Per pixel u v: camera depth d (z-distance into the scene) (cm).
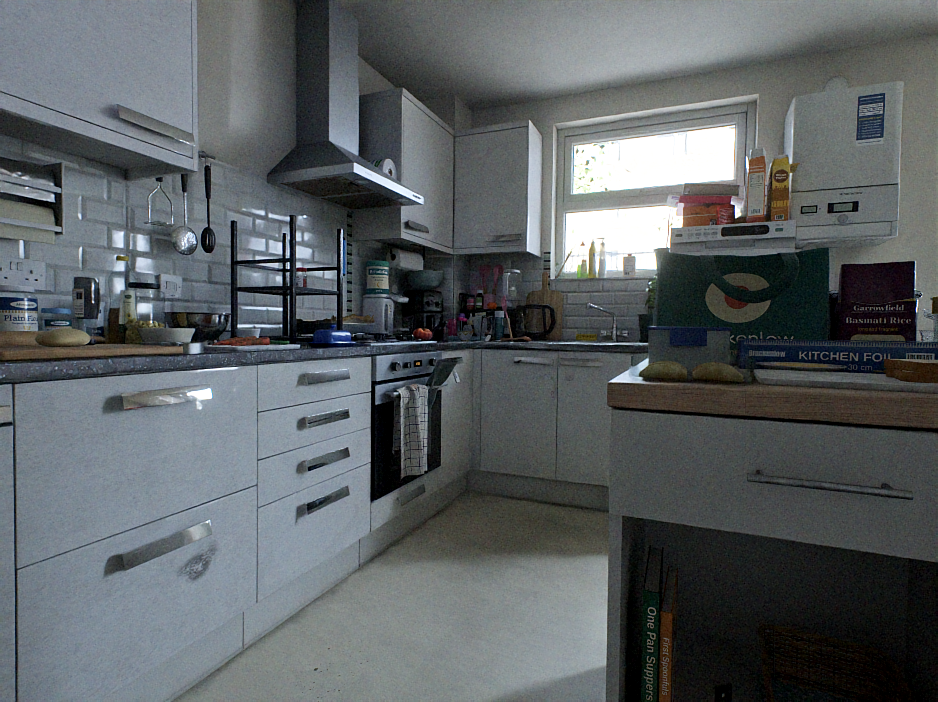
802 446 64.5
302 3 245.4
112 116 140.3
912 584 96.2
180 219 194.0
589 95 333.9
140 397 119.4
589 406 281.1
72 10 131.0
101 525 114.9
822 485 60.8
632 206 336.6
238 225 218.4
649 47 281.4
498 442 302.1
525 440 295.6
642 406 71.7
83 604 111.9
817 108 257.9
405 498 232.1
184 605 134.3
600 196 344.6
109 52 139.3
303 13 245.4
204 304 204.5
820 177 258.1
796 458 64.7
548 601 189.5
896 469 60.9
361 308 300.6
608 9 248.6
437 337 328.1
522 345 292.9
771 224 248.5
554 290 342.2
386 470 218.2
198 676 145.2
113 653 118.1
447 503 291.6
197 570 137.5
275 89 236.8
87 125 134.6
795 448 64.8
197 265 200.9
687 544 112.8
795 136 262.5
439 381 243.4
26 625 102.5
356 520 202.8
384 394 215.3
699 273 113.2
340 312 212.8
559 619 177.9
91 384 112.2
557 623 175.5
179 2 157.5
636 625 101.3
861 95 250.9
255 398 154.2
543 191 347.1
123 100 142.9
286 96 243.2
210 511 140.8
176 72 157.1
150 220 183.3
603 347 275.5
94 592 113.9
